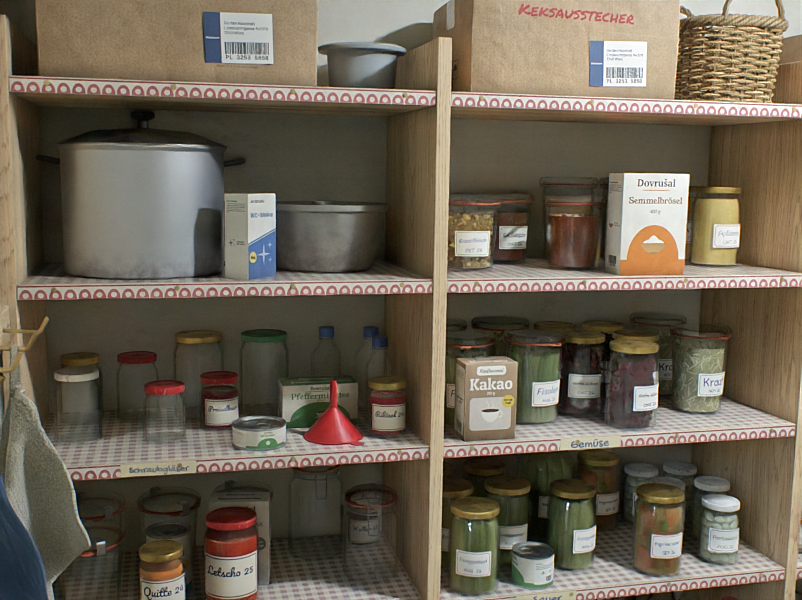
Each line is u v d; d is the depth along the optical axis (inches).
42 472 45.52
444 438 61.68
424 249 60.40
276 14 55.32
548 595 63.56
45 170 64.61
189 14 53.95
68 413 66.45
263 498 63.67
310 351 70.85
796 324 66.34
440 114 57.17
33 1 63.01
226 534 60.90
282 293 56.43
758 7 76.04
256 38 55.14
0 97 51.10
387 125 69.62
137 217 55.22
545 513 71.51
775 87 68.12
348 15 68.19
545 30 59.94
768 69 64.28
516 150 72.68
